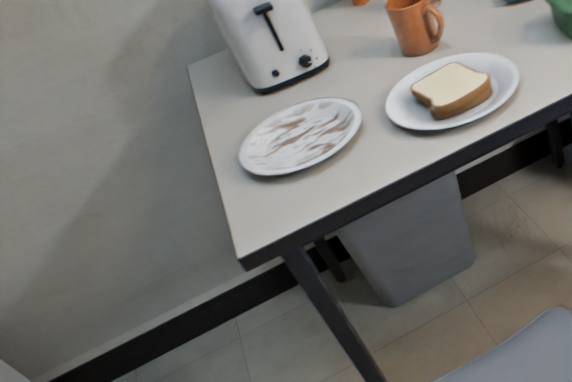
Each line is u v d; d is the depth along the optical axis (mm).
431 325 1616
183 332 1746
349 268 1848
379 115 1008
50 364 1613
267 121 1036
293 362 1627
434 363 1524
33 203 1379
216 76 1273
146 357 1734
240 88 1204
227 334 1758
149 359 1742
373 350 1597
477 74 976
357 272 1828
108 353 1670
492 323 1576
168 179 1492
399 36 1113
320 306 982
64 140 1338
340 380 1550
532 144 1980
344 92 1094
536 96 944
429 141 919
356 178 890
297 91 1139
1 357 1540
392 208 1466
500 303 1619
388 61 1146
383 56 1167
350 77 1133
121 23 1269
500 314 1591
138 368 1737
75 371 1652
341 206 848
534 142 1980
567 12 990
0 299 1460
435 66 1061
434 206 1529
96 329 1620
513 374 918
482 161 1927
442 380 951
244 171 973
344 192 871
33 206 1382
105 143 1381
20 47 1211
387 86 1075
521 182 1966
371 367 1119
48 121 1304
